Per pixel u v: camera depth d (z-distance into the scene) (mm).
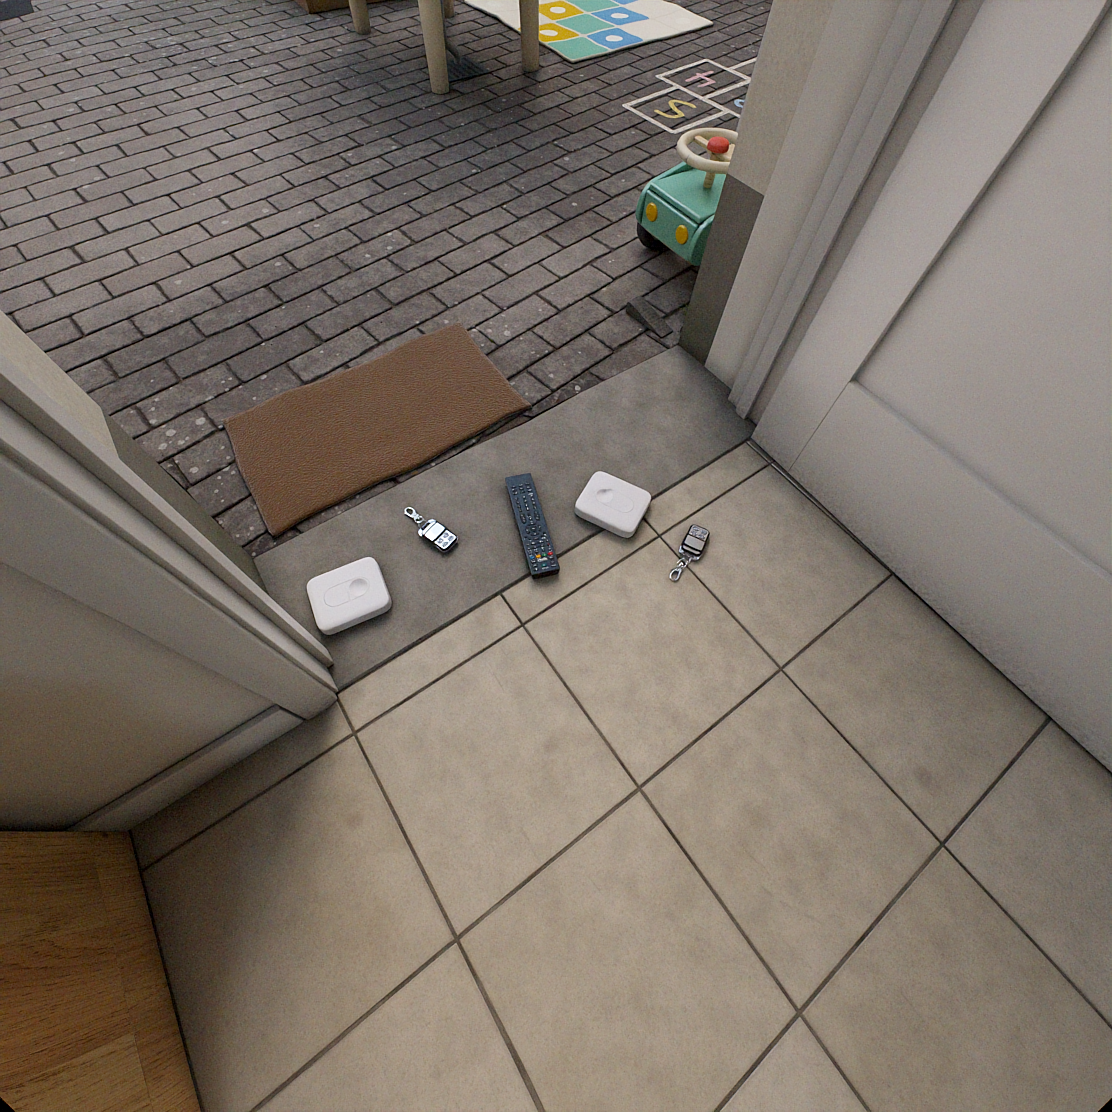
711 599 874
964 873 683
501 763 734
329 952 620
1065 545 664
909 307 695
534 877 666
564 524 940
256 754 729
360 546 904
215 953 616
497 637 829
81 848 593
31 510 310
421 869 667
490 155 1630
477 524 934
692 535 921
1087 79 479
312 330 1187
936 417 732
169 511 446
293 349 1152
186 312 1205
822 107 723
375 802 704
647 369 1152
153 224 1383
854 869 681
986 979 628
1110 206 504
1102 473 604
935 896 669
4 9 2166
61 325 1168
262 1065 569
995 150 544
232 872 657
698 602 871
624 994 609
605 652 822
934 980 625
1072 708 748
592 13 2294
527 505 932
